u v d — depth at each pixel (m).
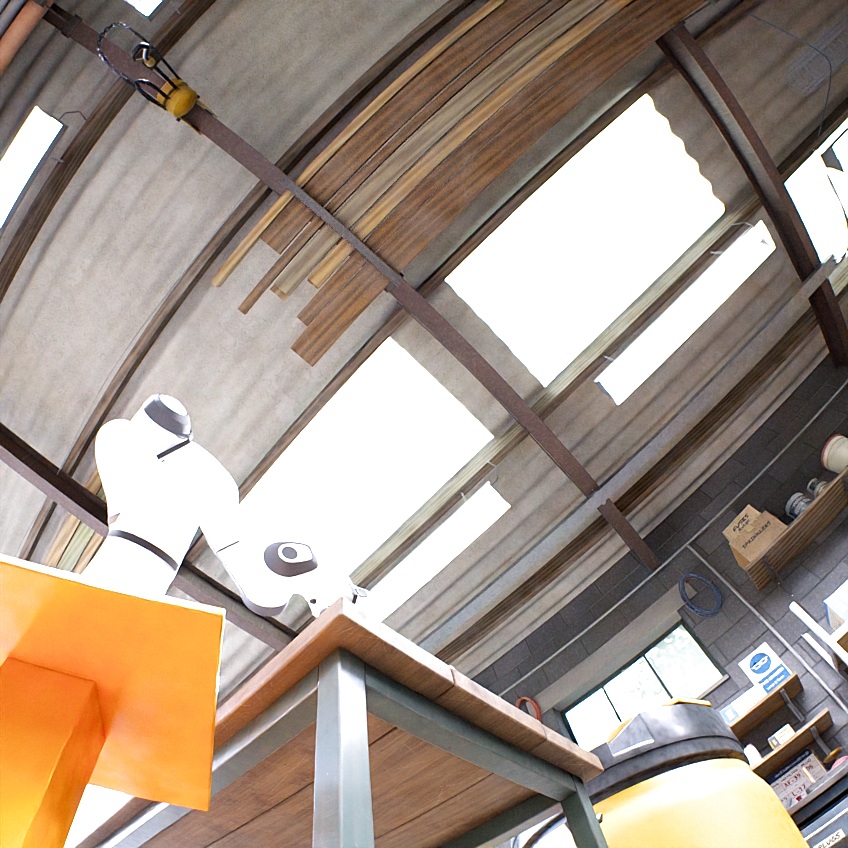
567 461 3.004
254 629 3.430
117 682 0.404
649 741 1.319
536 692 3.708
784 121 2.259
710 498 3.459
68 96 1.952
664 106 2.274
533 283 2.795
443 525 3.064
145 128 2.160
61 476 2.937
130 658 0.390
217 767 0.606
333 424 3.181
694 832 1.018
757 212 2.611
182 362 2.874
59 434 2.959
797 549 2.555
